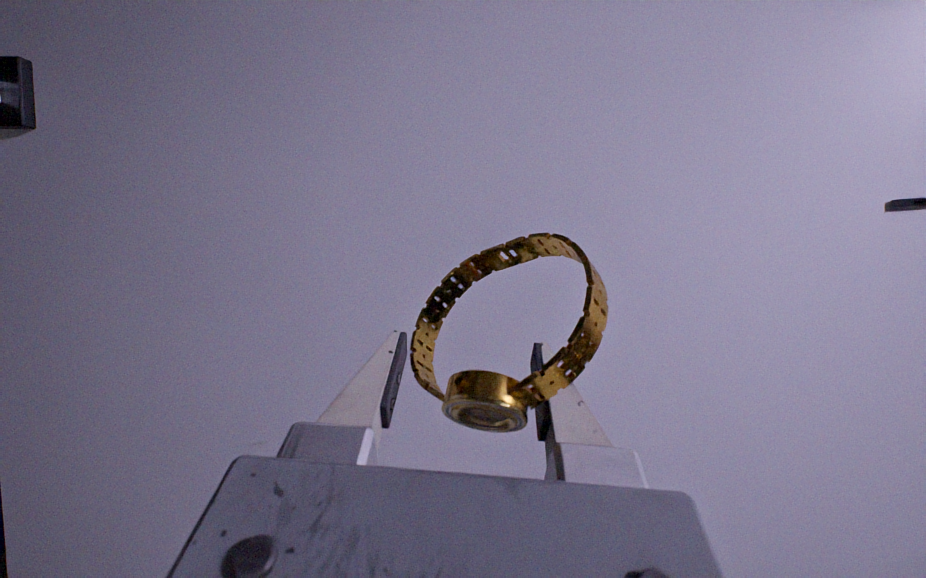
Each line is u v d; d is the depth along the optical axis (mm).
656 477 347
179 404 384
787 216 318
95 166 371
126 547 404
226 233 364
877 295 317
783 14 306
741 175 319
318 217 355
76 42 362
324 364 367
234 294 369
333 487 71
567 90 326
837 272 318
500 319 348
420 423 363
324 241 356
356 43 338
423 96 337
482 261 144
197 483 390
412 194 345
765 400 332
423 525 66
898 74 302
